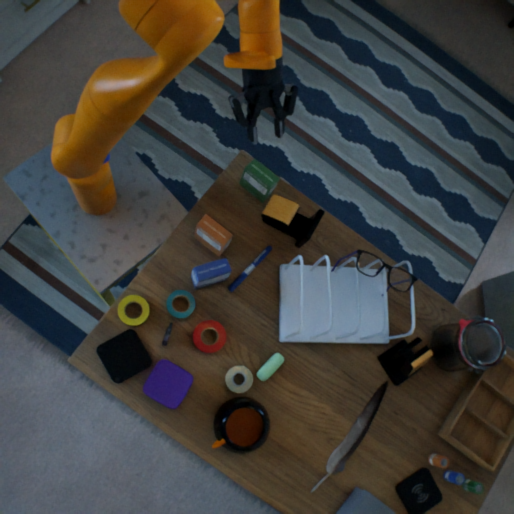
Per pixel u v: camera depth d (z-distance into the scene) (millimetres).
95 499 1597
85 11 2034
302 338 1076
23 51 1939
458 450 1094
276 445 1028
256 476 1005
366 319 1113
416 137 2165
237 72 2082
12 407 1620
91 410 1666
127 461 1646
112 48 2013
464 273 2045
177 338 1046
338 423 1062
